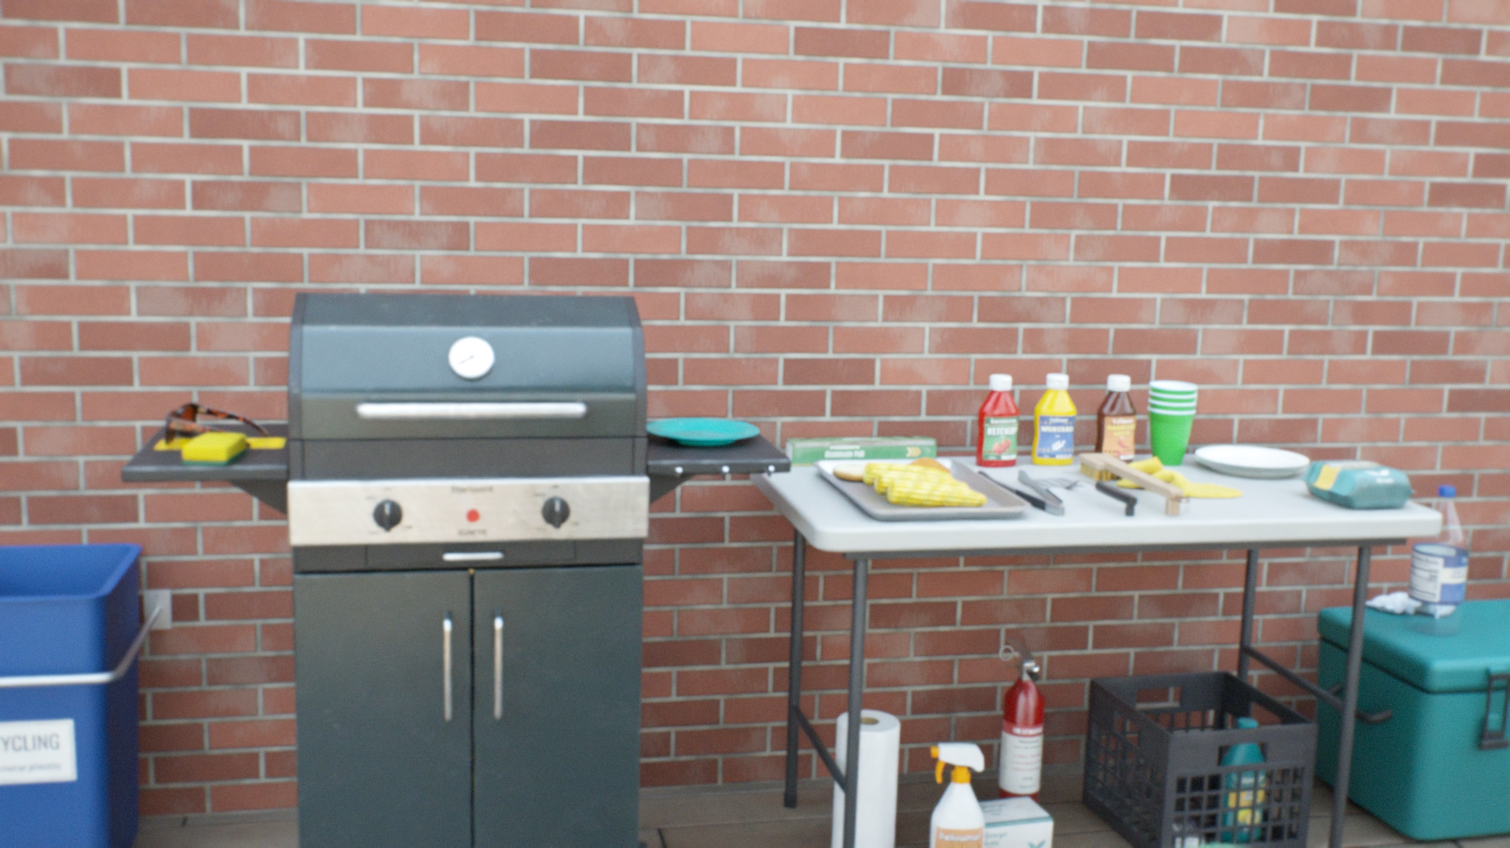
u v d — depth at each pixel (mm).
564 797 2524
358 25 2887
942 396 3262
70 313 2868
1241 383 3406
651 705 3245
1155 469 3022
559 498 2392
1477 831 3136
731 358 3151
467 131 2962
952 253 3212
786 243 3133
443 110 2946
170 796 3064
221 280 2914
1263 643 3533
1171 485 2770
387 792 2460
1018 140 3200
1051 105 3201
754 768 3320
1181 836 2976
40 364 2872
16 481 2899
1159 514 2752
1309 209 3368
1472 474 3573
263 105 2876
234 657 3043
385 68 2910
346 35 2886
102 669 2642
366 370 2360
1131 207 3279
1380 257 3425
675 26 3011
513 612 2452
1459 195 3439
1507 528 3619
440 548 2405
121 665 2645
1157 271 3317
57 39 2783
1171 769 2936
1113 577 3423
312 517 2327
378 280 2975
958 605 3355
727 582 3233
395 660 2425
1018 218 3229
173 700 3032
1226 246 3341
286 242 2927
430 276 2995
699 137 3058
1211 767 2961
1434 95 3384
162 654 3012
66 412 2897
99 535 2948
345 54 2891
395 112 2928
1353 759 3286
